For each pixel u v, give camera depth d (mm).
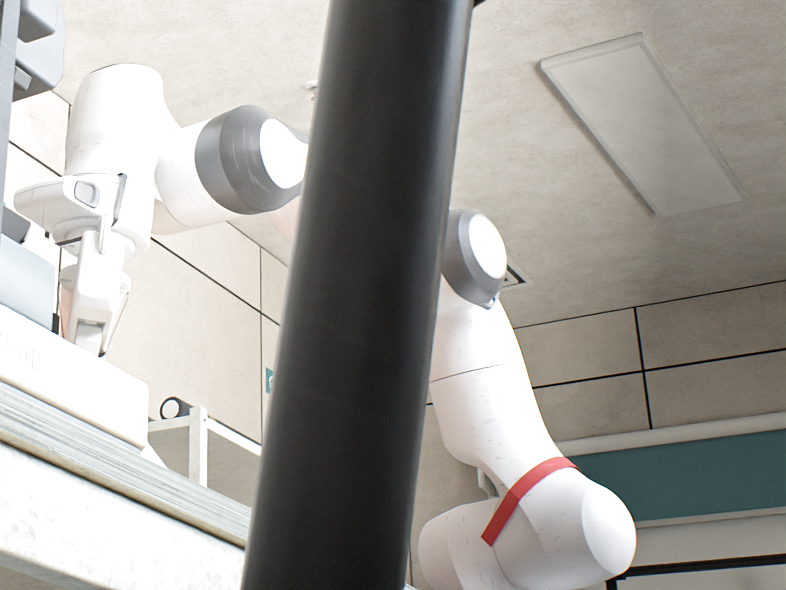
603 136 4773
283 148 1337
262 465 253
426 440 6353
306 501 242
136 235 1305
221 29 4387
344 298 253
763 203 5203
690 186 5047
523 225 5452
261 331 5560
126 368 4721
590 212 5331
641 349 5977
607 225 5417
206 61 4550
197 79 4647
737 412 5659
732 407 5677
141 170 1327
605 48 4333
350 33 272
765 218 5305
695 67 4443
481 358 1651
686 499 5475
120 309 4775
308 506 242
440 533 1675
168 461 4439
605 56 4354
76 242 1314
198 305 5205
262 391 5449
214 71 4599
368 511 241
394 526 243
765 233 5412
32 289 918
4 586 1155
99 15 4352
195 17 4337
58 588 1152
